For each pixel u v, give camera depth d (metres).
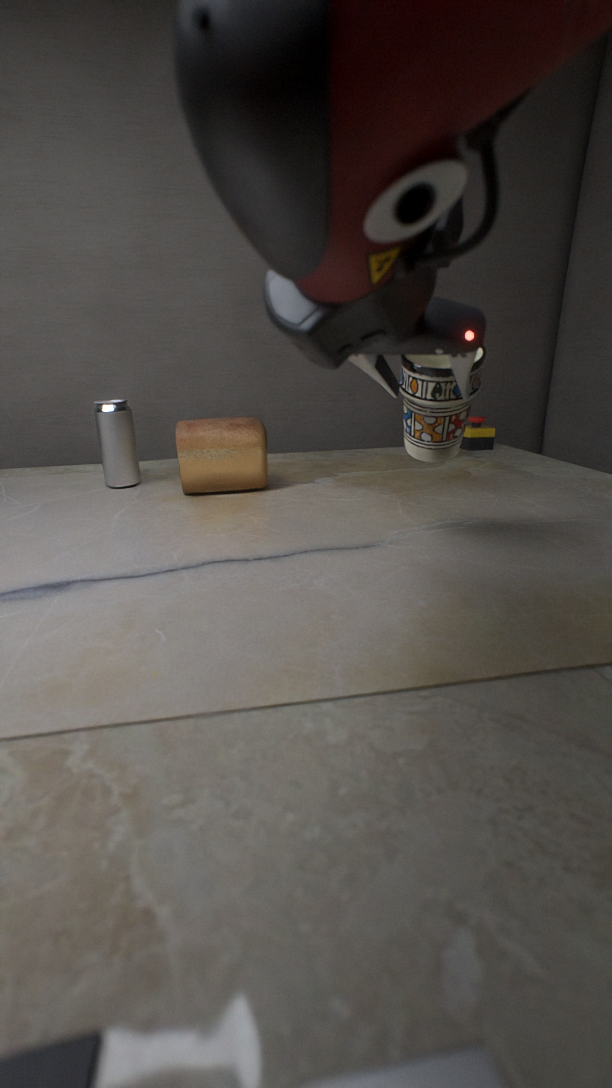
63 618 0.414
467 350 0.341
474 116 0.184
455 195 0.207
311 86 0.161
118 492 0.844
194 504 0.754
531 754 0.260
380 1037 0.154
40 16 0.970
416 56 0.160
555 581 0.457
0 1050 0.156
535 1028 0.156
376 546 0.559
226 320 1.201
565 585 0.448
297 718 0.293
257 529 0.629
